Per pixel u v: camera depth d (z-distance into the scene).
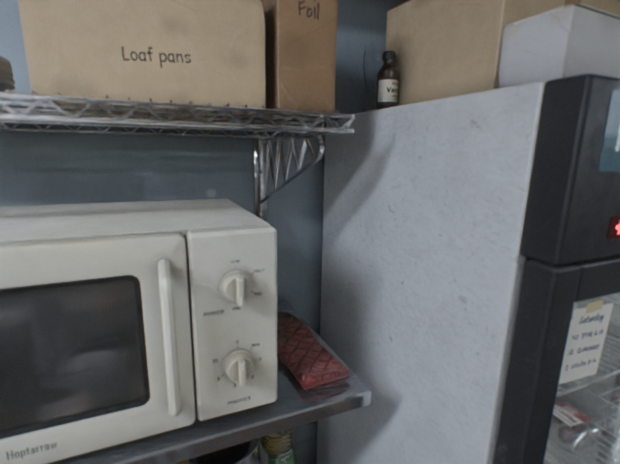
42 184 0.733
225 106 0.495
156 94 0.498
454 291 0.554
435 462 0.623
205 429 0.533
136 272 0.447
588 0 0.637
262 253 0.507
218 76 0.521
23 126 0.701
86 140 0.746
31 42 0.438
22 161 0.712
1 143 0.694
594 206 0.412
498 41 0.555
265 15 0.583
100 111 0.590
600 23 0.436
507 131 0.452
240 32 0.519
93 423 0.465
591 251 0.429
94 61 0.464
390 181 0.679
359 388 0.631
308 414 0.580
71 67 0.457
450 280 0.559
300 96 0.572
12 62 0.675
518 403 0.467
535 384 0.445
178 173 0.830
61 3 0.440
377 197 0.722
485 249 0.496
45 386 0.442
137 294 0.455
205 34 0.503
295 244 0.985
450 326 0.567
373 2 0.926
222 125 0.497
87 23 0.453
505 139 0.456
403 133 0.635
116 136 0.766
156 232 0.474
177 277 0.467
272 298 0.528
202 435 0.522
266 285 0.519
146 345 0.471
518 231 0.450
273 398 0.565
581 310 0.464
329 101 0.593
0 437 0.428
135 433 0.490
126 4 0.464
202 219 0.553
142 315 0.462
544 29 0.441
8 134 0.695
